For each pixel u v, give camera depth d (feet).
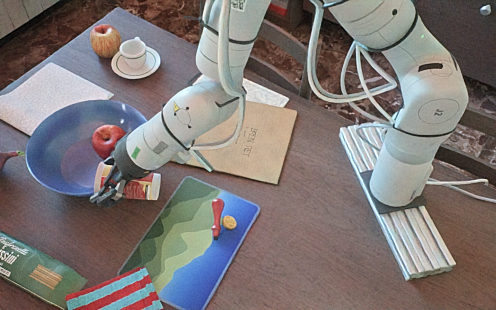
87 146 3.903
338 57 8.148
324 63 8.064
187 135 2.558
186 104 2.454
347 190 3.721
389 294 3.265
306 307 3.204
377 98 7.631
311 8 8.052
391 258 3.410
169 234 3.481
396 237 3.390
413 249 3.342
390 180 3.321
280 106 4.181
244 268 3.350
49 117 3.772
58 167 3.749
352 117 7.405
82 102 3.863
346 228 3.536
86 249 3.420
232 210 3.598
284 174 3.797
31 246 3.334
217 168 3.787
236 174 3.761
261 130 4.010
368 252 3.432
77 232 3.493
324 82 7.818
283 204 3.642
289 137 3.988
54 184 3.583
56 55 4.511
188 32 8.456
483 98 7.646
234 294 3.246
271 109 4.141
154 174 3.277
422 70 2.773
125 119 3.902
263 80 4.375
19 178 3.748
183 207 3.608
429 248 3.348
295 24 8.496
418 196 3.558
